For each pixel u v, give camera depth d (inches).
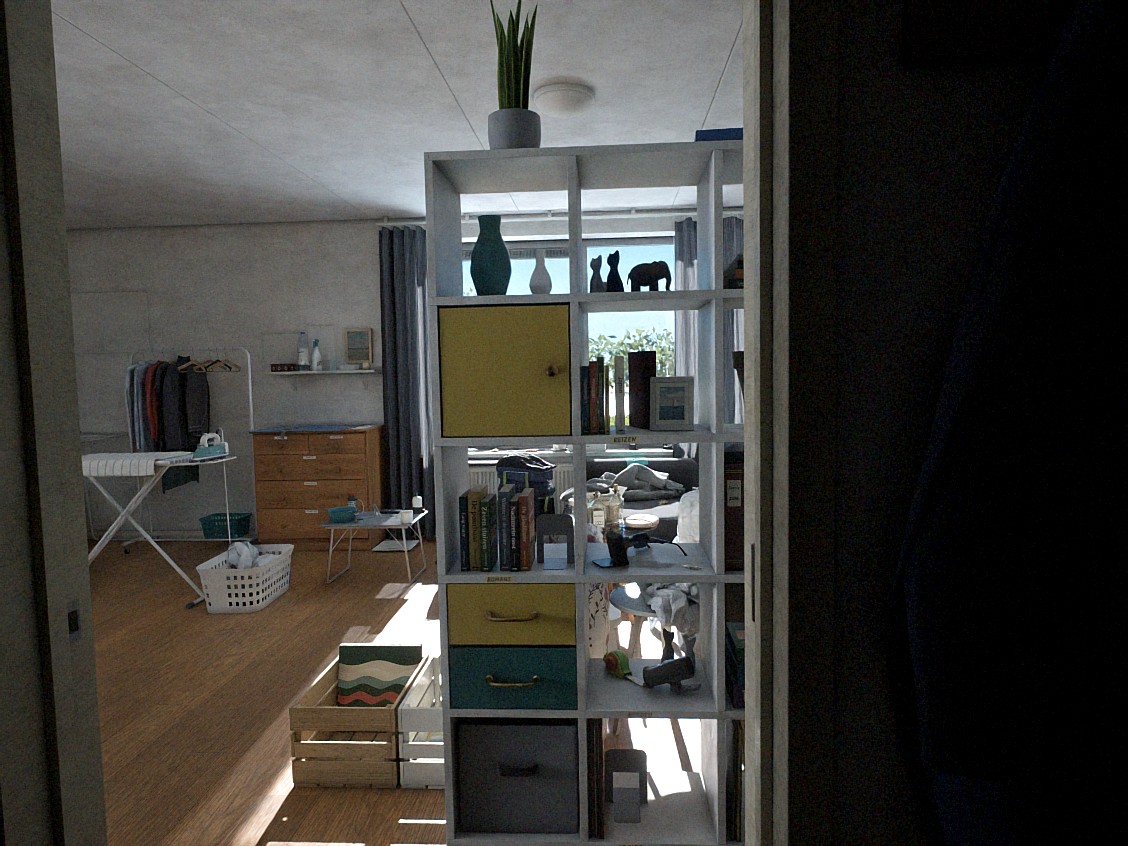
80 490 33.90
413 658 106.03
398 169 172.66
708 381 76.55
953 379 23.03
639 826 78.40
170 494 237.23
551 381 72.90
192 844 81.22
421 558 206.20
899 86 25.75
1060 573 23.20
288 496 215.81
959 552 23.08
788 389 26.29
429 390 228.61
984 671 23.28
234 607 160.96
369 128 143.73
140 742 104.40
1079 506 22.46
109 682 125.45
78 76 116.55
